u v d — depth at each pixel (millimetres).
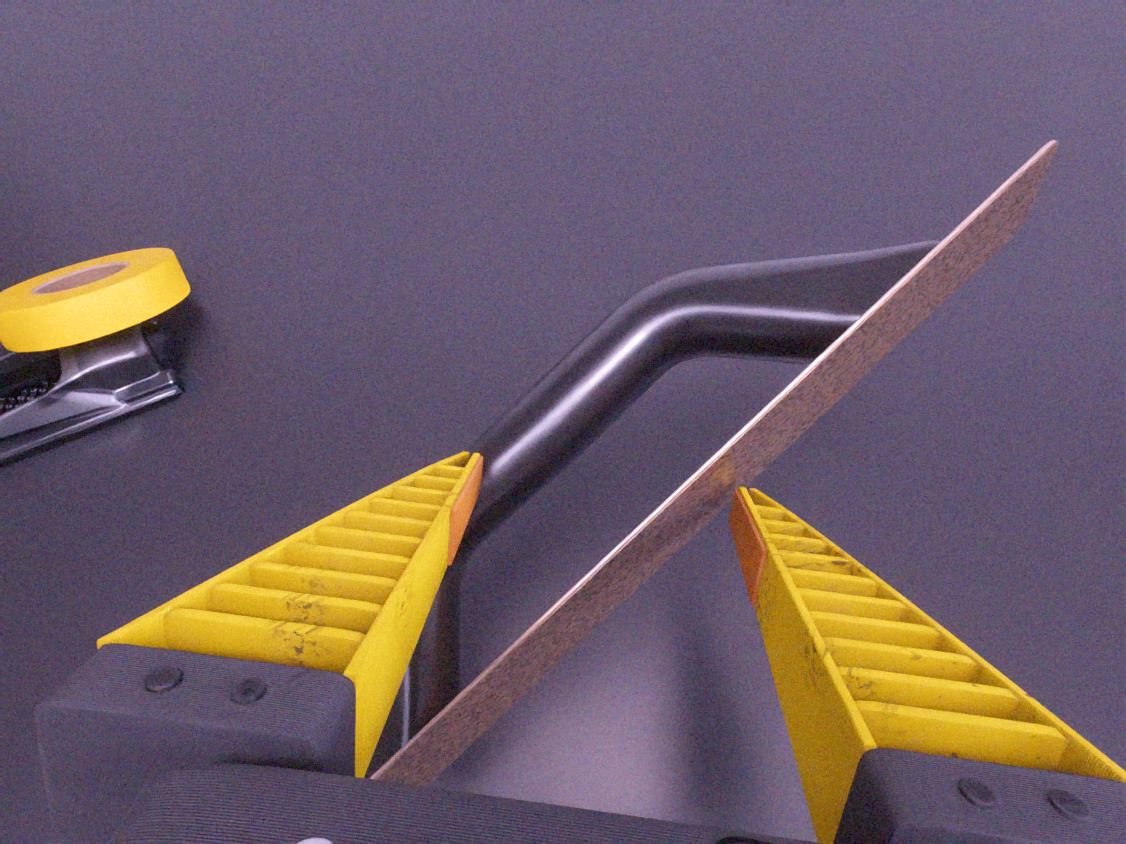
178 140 440
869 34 480
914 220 390
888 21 487
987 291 363
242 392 342
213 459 324
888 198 400
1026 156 414
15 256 392
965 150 418
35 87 471
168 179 422
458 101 454
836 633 131
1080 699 263
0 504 315
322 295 373
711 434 324
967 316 355
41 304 300
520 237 391
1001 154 416
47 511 312
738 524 184
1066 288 363
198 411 337
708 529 301
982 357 343
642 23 493
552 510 307
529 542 300
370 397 339
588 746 259
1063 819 90
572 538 300
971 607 281
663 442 323
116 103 461
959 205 395
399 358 351
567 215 399
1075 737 105
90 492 317
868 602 138
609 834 77
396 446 325
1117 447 316
